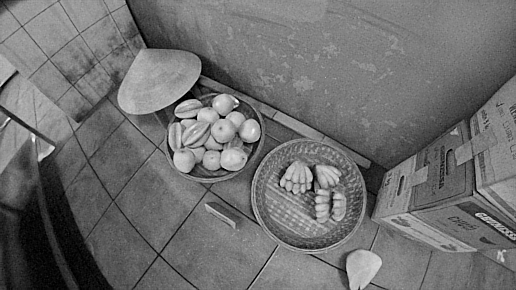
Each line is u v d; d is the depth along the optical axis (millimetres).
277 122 721
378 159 602
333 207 447
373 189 570
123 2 665
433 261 394
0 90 1260
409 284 371
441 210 253
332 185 515
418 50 269
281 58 529
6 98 1073
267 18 438
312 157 644
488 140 176
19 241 275
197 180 533
